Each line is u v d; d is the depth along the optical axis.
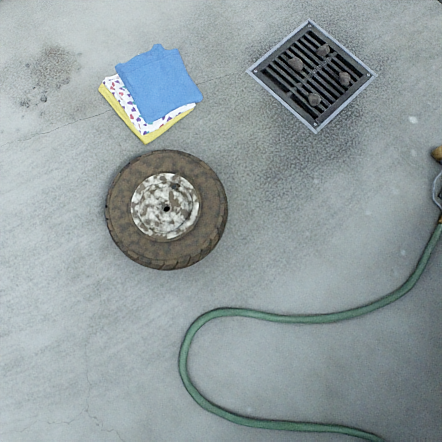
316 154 1.140
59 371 1.022
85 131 1.158
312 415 0.998
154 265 0.986
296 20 1.233
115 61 1.206
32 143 1.152
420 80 1.189
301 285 1.065
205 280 1.069
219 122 1.161
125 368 1.024
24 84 1.193
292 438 0.987
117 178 1.019
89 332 1.043
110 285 1.068
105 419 0.998
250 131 1.155
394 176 1.126
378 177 1.125
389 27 1.229
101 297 1.061
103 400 1.007
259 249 1.085
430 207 1.107
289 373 1.020
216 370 1.022
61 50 1.217
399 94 1.179
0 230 1.100
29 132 1.160
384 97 1.177
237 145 1.146
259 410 1.001
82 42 1.222
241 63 1.201
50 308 1.055
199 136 1.153
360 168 1.131
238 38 1.220
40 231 1.098
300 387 1.012
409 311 1.049
